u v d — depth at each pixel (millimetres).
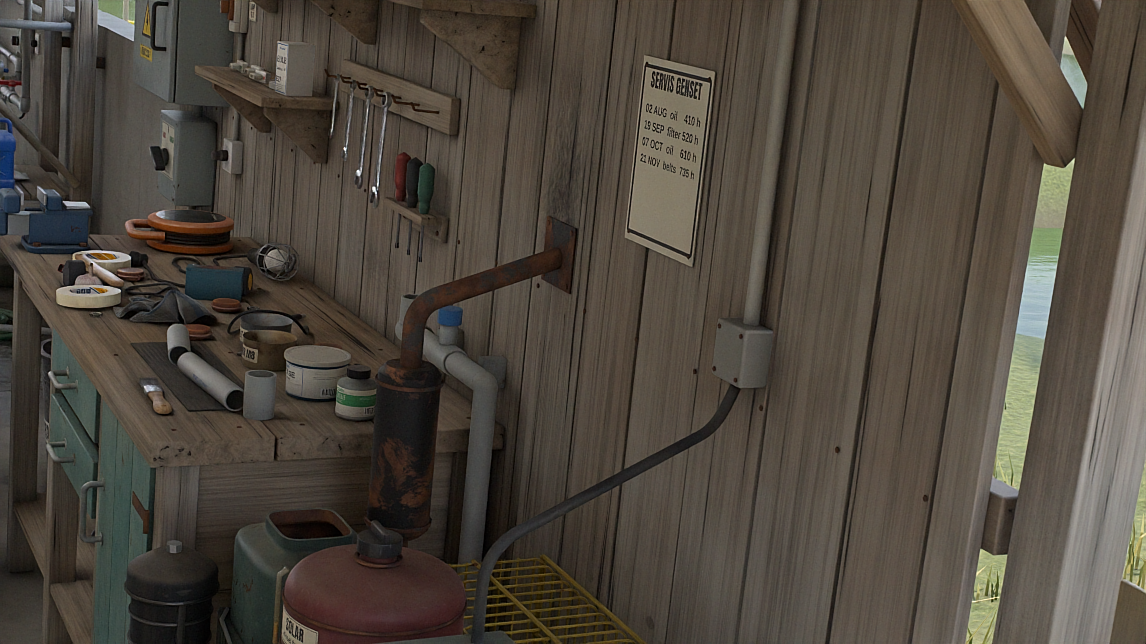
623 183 2640
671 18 2502
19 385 4226
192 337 3394
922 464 1993
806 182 2198
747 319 2282
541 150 2901
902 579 2029
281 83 3854
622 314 2648
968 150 1912
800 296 2213
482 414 2953
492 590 3111
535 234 2930
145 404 2954
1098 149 1769
